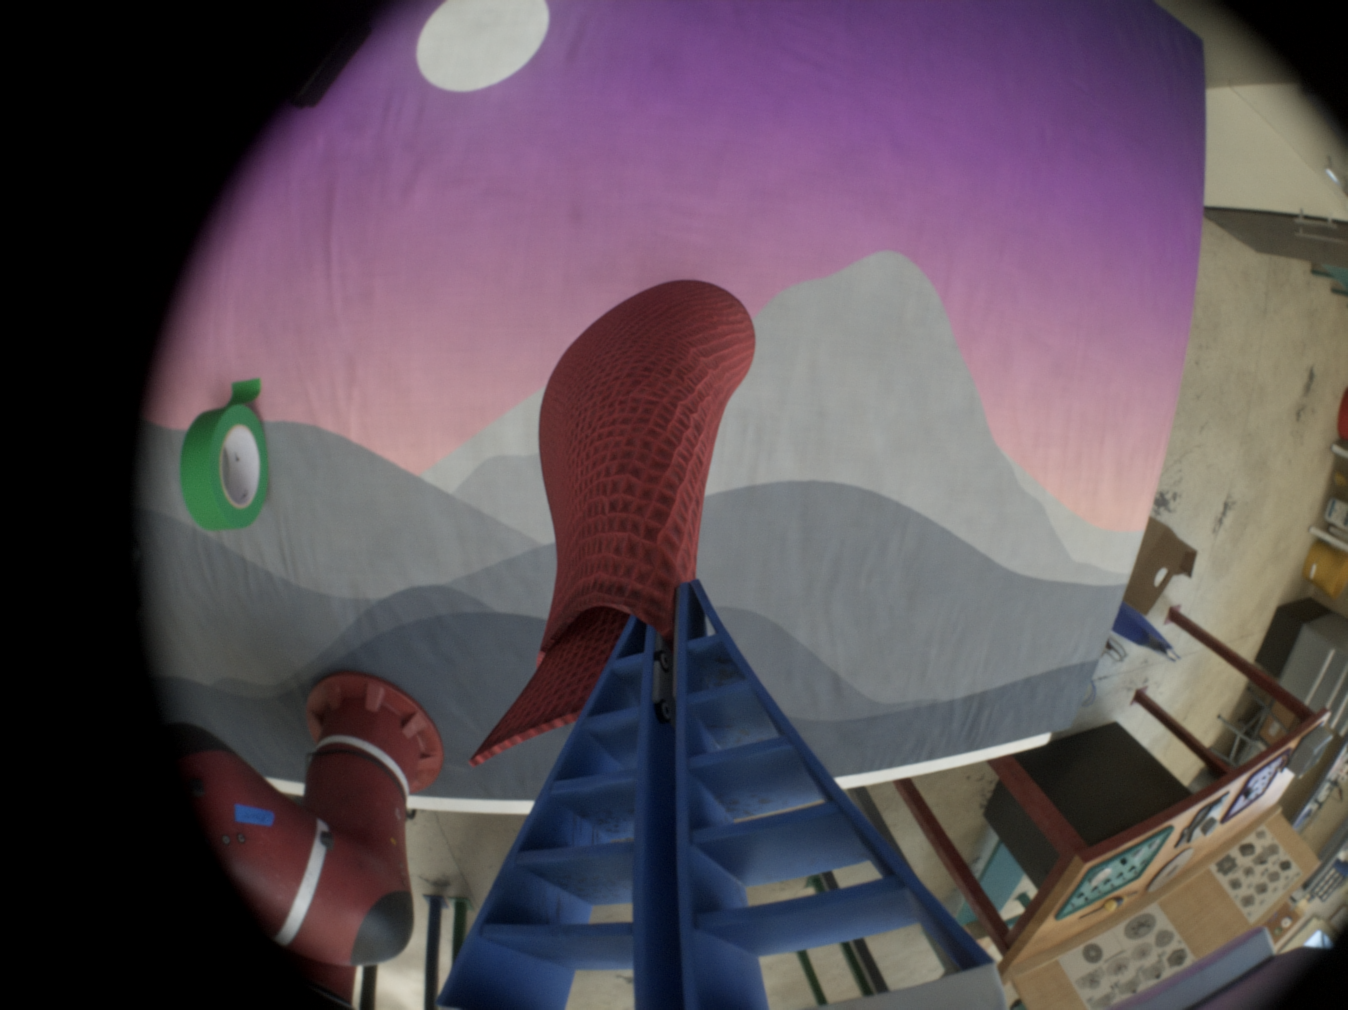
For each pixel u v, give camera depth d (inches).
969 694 34.78
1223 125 31.00
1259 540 91.62
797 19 17.78
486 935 2.43
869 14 18.33
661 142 18.72
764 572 27.11
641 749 3.41
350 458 19.17
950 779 83.74
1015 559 31.67
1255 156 33.53
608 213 19.27
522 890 2.86
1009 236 24.34
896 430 26.42
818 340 23.77
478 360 19.79
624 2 15.57
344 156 14.36
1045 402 28.39
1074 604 34.88
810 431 25.21
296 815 12.13
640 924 2.43
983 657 33.86
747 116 19.19
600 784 3.25
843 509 27.12
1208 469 77.55
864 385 25.14
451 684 24.25
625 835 3.77
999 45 20.19
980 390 26.96
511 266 18.87
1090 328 27.58
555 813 3.29
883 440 26.42
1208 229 61.12
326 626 21.07
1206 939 45.08
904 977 117.07
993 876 90.17
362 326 17.51
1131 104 23.02
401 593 21.94
